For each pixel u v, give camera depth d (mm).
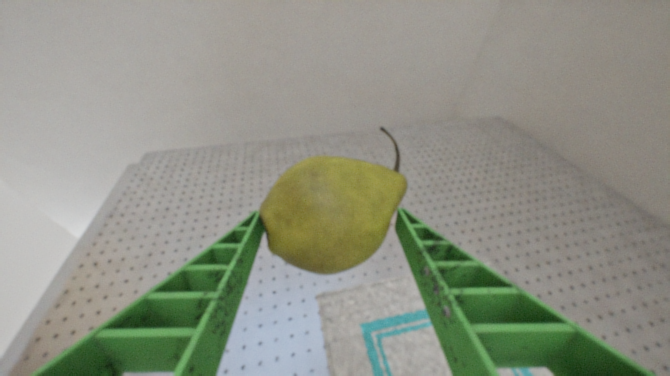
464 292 78
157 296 79
